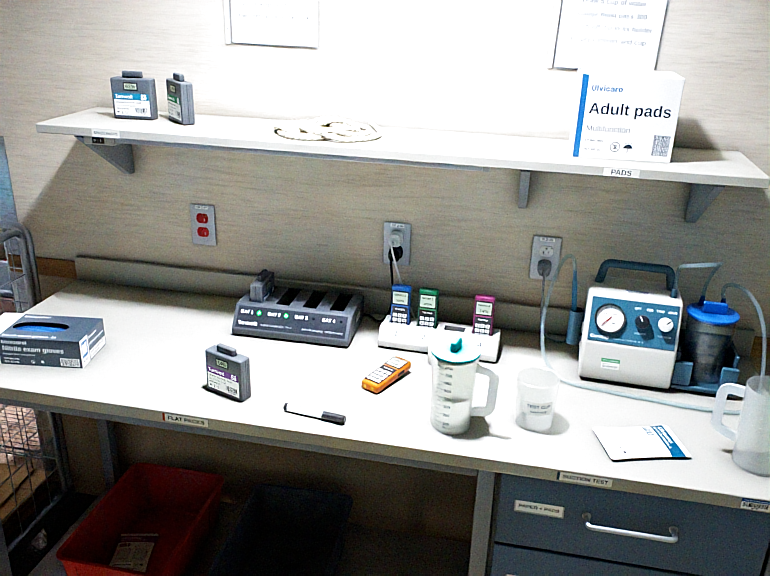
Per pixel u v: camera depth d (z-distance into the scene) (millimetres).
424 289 1768
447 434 1463
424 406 1557
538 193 1788
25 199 2094
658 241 1773
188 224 2017
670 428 1508
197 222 2002
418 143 1628
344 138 1603
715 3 1560
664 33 1602
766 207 1693
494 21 1663
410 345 1773
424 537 2192
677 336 1596
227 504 2301
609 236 1792
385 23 1713
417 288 1948
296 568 2055
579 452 1420
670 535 1395
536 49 1667
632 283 1690
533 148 1616
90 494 2475
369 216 1900
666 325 1578
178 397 1559
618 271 1820
